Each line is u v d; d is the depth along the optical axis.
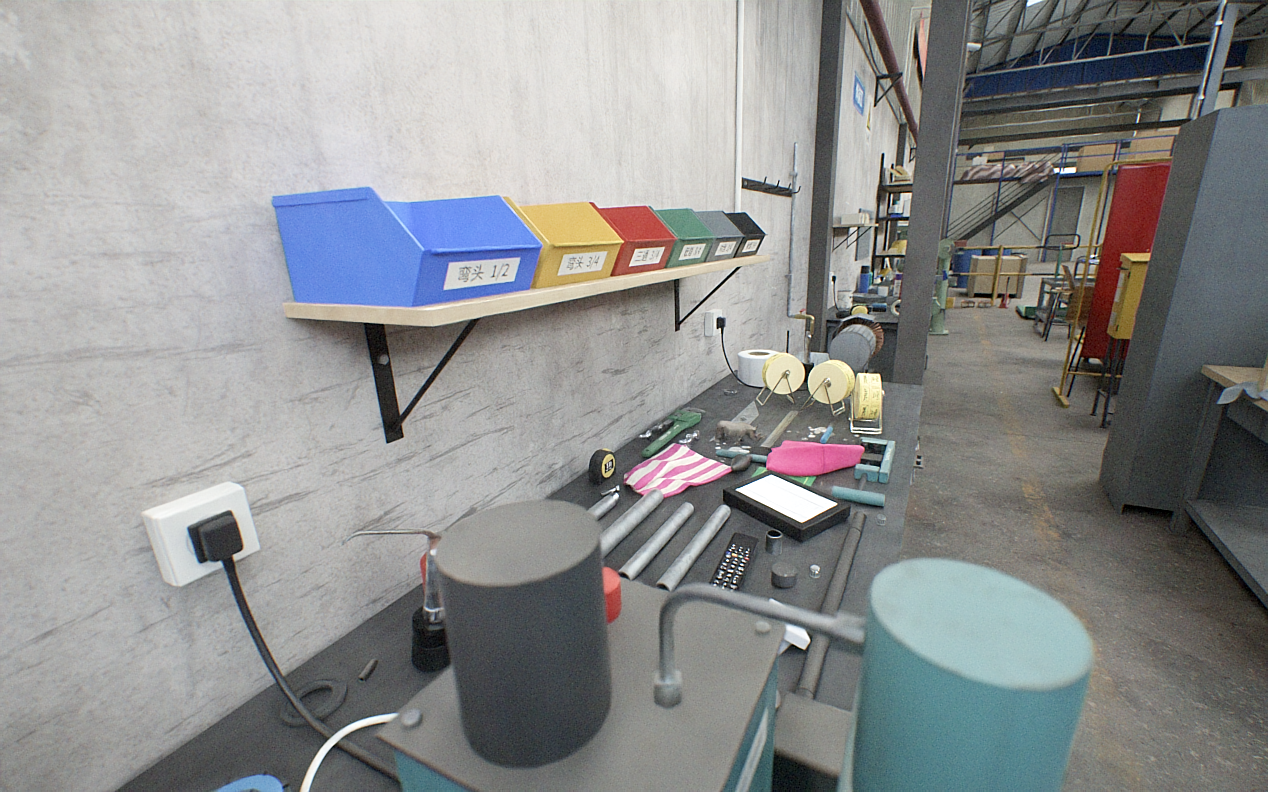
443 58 0.860
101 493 0.555
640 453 1.422
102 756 0.579
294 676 0.721
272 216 0.667
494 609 0.285
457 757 0.325
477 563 0.299
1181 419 2.509
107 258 0.540
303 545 0.747
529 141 1.053
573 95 1.156
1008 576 0.282
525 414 1.132
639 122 1.406
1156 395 2.526
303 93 0.683
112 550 0.568
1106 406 3.839
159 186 0.569
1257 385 1.977
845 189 4.235
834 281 3.947
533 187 1.077
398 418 0.833
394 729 0.345
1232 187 2.230
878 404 1.449
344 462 0.787
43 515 0.520
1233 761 1.470
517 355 1.090
